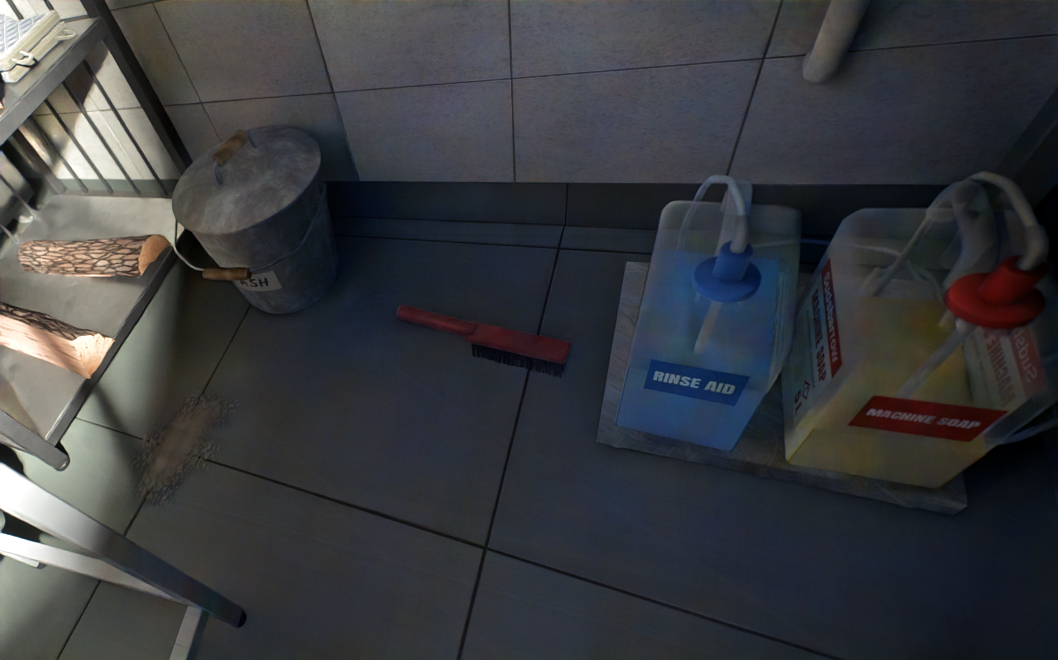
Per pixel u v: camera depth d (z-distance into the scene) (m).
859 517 0.659
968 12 0.612
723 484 0.724
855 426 0.568
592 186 0.964
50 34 0.999
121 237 1.296
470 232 1.122
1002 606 0.578
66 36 0.998
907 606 0.602
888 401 0.526
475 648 0.710
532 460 0.822
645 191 0.932
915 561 0.620
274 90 1.070
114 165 1.473
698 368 0.595
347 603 0.792
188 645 0.697
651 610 0.673
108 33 1.055
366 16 0.883
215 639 0.823
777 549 0.667
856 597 0.619
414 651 0.730
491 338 0.894
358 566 0.817
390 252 1.164
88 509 1.036
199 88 1.141
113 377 1.220
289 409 1.018
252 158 0.993
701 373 0.599
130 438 1.103
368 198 1.200
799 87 0.730
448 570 0.774
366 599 0.787
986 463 0.649
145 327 1.281
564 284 0.980
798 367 0.657
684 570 0.685
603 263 0.979
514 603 0.725
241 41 1.012
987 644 0.566
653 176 0.906
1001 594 0.584
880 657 0.586
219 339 1.180
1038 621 0.564
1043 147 0.630
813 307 0.636
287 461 0.956
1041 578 0.581
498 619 0.720
